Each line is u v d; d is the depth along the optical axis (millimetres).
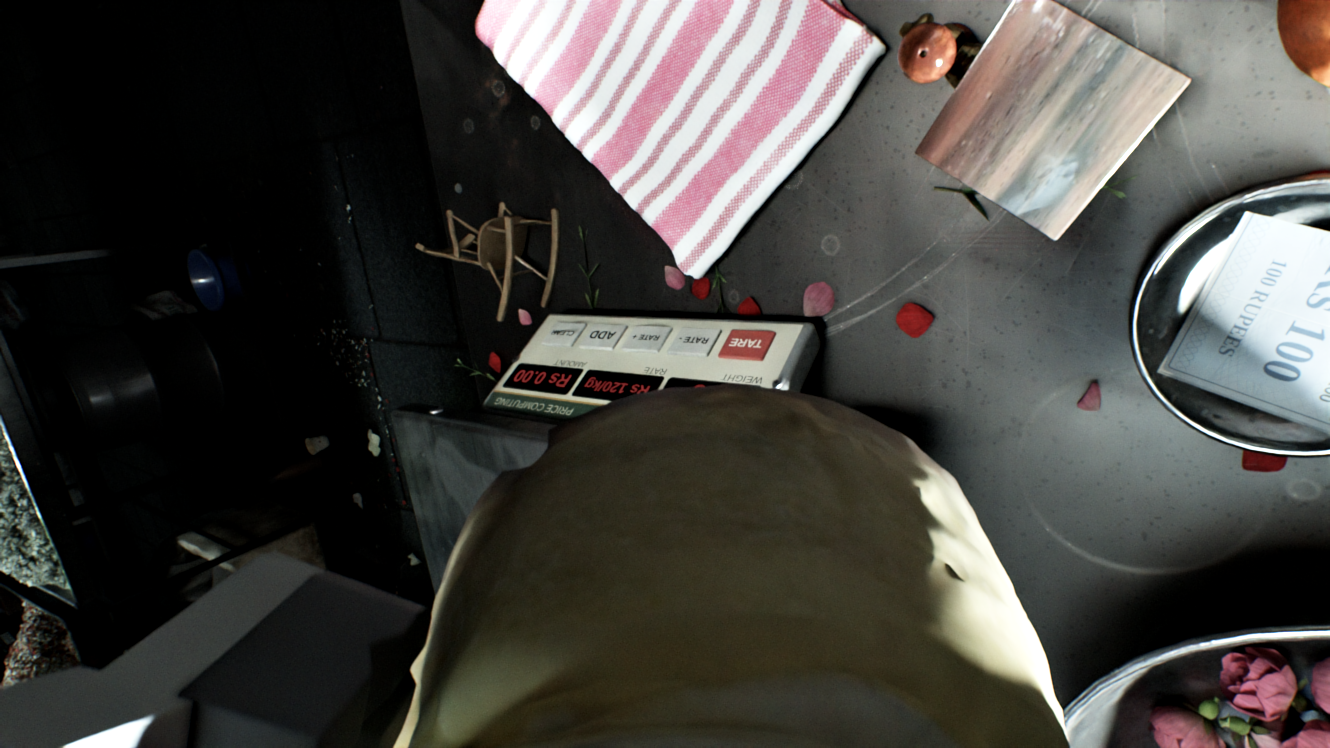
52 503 2108
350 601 57
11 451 2031
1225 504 319
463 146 535
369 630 55
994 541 387
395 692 62
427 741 62
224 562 2644
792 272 409
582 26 428
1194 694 345
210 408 2619
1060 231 267
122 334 2438
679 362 410
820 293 401
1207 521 325
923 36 246
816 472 71
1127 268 313
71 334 4259
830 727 54
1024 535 376
